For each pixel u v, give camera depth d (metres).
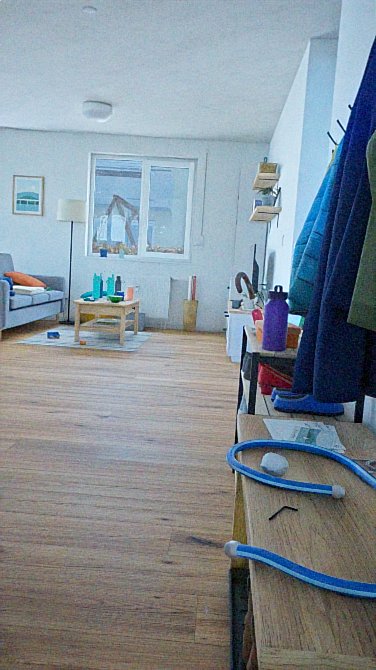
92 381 3.972
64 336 6.072
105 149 7.266
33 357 4.751
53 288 7.052
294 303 1.838
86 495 2.062
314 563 0.795
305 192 3.990
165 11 3.600
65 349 5.265
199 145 7.194
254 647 1.038
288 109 5.050
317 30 3.737
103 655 1.238
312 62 3.887
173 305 7.451
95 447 2.590
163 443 2.710
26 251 7.477
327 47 3.871
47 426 2.861
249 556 0.788
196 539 1.785
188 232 7.443
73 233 7.415
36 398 3.404
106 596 1.454
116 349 5.422
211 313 7.435
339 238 1.348
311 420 1.559
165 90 5.241
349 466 1.182
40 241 7.452
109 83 5.142
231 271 7.356
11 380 3.841
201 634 1.329
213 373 4.557
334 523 0.926
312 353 1.469
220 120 6.187
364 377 1.490
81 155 7.292
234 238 7.305
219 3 3.443
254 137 6.883
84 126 6.888
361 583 0.718
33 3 3.612
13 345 5.301
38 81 5.223
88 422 2.977
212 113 5.924
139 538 1.768
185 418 3.174
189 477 2.299
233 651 1.262
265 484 1.074
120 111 6.084
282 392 1.762
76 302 5.644
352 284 1.292
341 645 0.624
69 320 7.334
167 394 3.726
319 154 3.955
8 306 5.277
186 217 7.421
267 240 6.427
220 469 2.413
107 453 2.521
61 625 1.329
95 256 7.569
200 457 2.547
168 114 6.078
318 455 1.265
